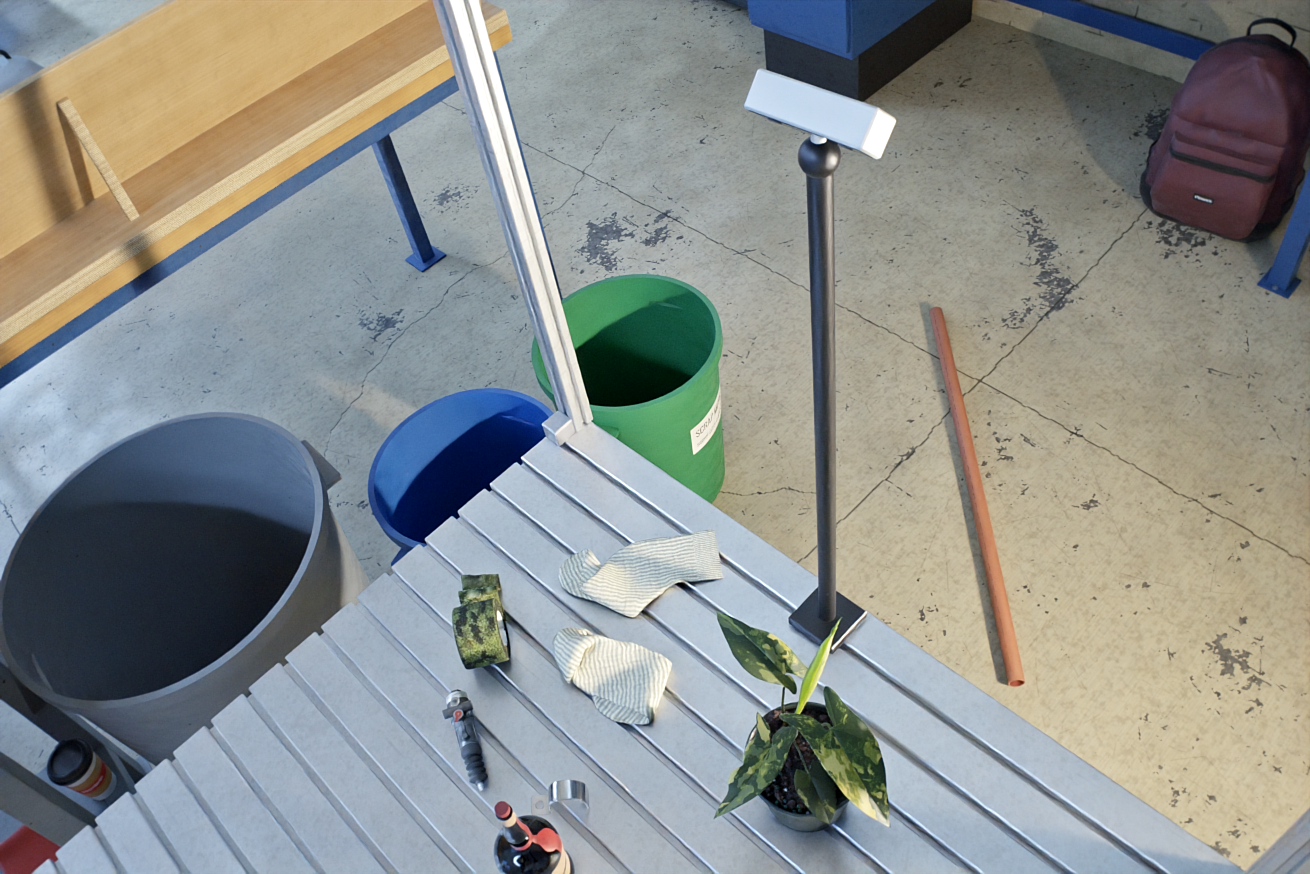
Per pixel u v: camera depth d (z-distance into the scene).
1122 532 2.064
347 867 1.004
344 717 1.112
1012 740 0.979
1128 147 2.825
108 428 2.760
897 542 2.138
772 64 3.309
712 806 0.988
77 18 4.650
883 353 2.477
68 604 1.675
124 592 1.803
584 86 3.461
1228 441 2.158
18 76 3.350
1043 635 1.953
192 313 3.021
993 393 2.346
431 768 1.058
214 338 2.928
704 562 1.161
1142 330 2.394
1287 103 2.222
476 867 0.985
